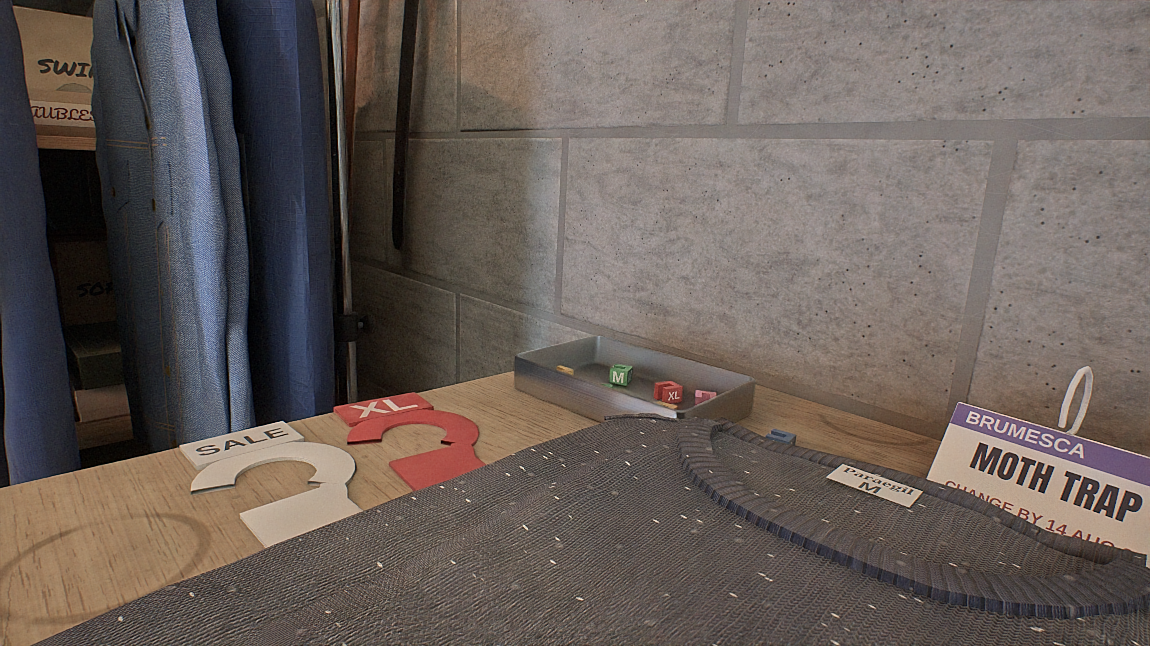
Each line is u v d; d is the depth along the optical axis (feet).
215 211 1.700
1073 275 1.336
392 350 3.698
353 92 3.278
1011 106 1.382
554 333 2.615
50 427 1.567
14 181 1.455
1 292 1.490
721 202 1.954
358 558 0.701
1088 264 1.315
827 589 0.661
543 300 2.639
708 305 2.036
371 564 0.697
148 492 1.128
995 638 0.608
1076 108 1.300
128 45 2.269
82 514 1.048
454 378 3.235
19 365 1.516
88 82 4.431
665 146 2.083
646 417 1.142
